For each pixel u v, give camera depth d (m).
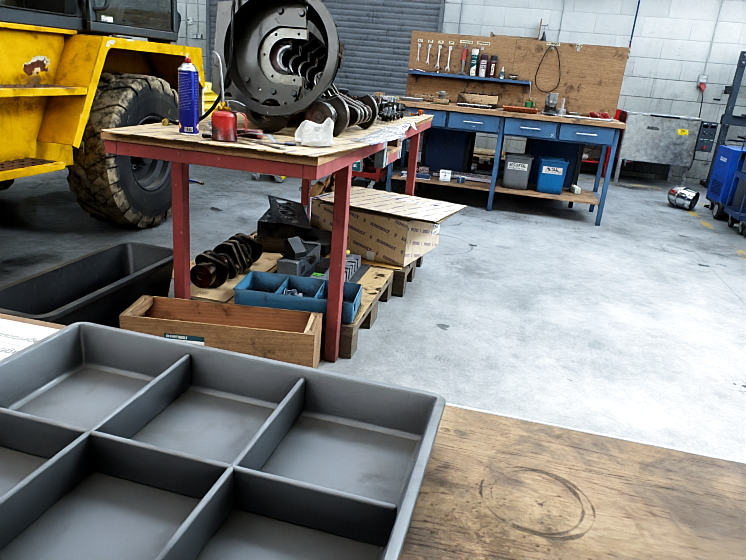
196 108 1.982
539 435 0.453
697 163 8.429
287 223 3.235
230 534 0.329
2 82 3.001
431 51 5.859
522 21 8.406
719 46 7.949
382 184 6.381
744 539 0.365
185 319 2.452
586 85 5.631
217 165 1.926
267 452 0.389
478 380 2.454
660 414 2.320
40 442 0.372
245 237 3.071
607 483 0.405
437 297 3.318
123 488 0.356
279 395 0.451
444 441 0.435
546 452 0.433
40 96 3.249
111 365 0.482
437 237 3.694
